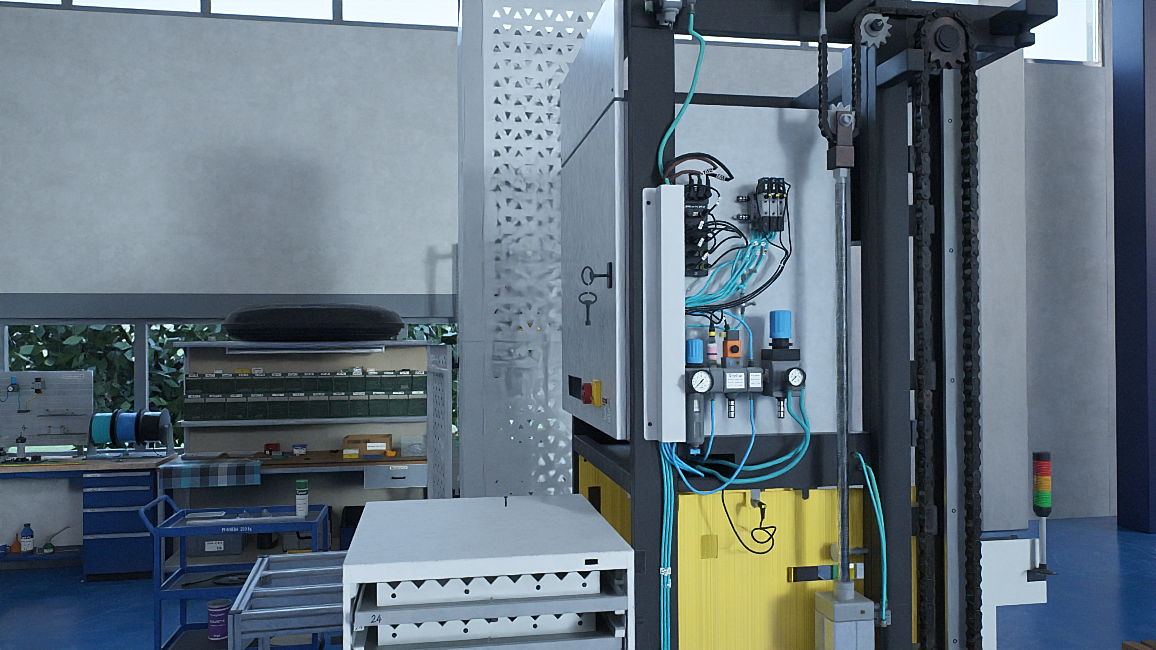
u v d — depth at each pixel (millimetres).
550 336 3713
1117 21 8240
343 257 7411
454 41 7590
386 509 2083
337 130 7411
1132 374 8083
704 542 2746
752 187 1995
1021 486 8096
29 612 5844
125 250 7110
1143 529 7967
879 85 1948
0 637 5359
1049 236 8594
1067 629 5382
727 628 1978
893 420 1962
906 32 1976
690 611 1964
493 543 1742
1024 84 8559
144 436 6886
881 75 1937
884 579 1888
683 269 1871
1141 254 7974
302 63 7365
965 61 1903
